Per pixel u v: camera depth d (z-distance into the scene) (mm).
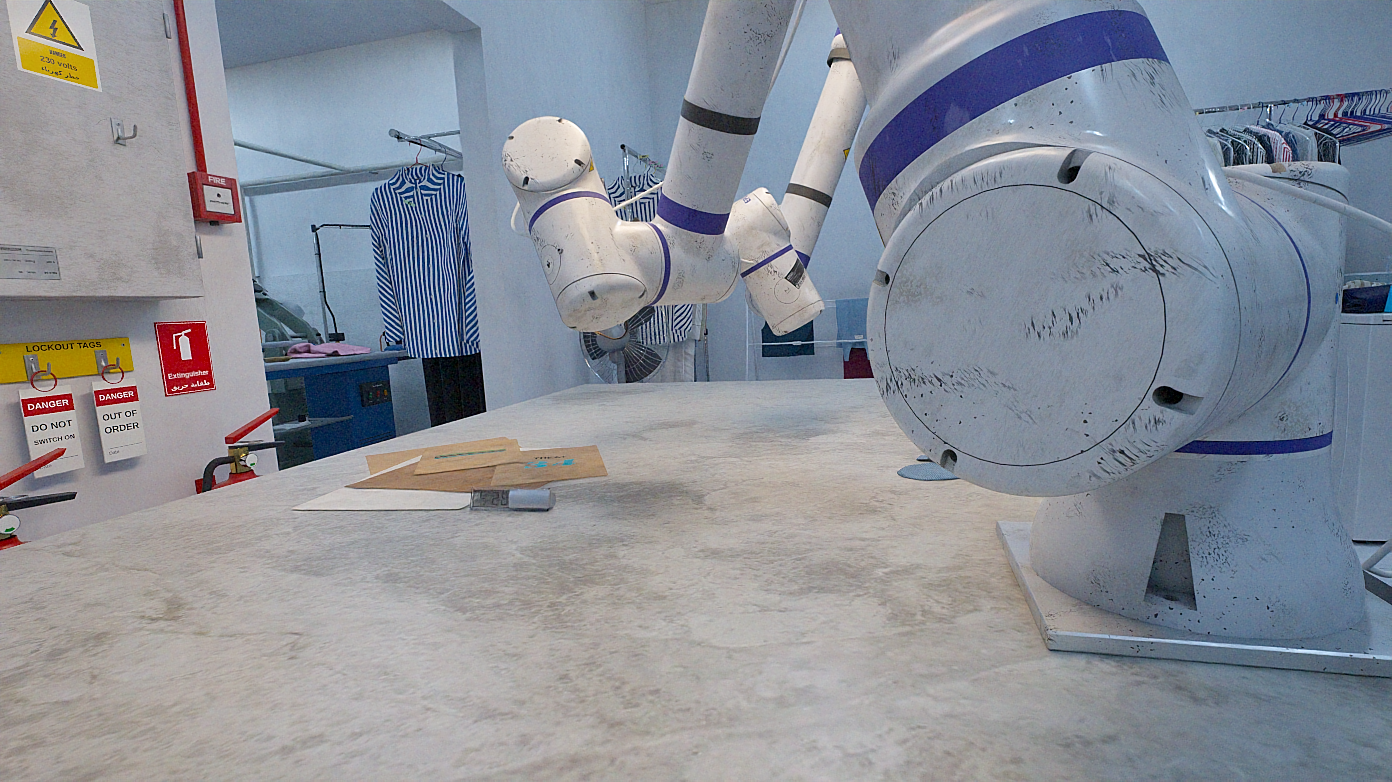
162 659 475
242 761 357
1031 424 293
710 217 759
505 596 552
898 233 334
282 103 4766
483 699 404
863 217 3884
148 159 1118
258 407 1435
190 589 603
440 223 2604
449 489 897
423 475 989
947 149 314
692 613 503
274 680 438
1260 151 2771
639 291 718
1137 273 255
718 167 727
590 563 615
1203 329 242
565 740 361
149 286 1116
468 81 2337
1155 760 321
